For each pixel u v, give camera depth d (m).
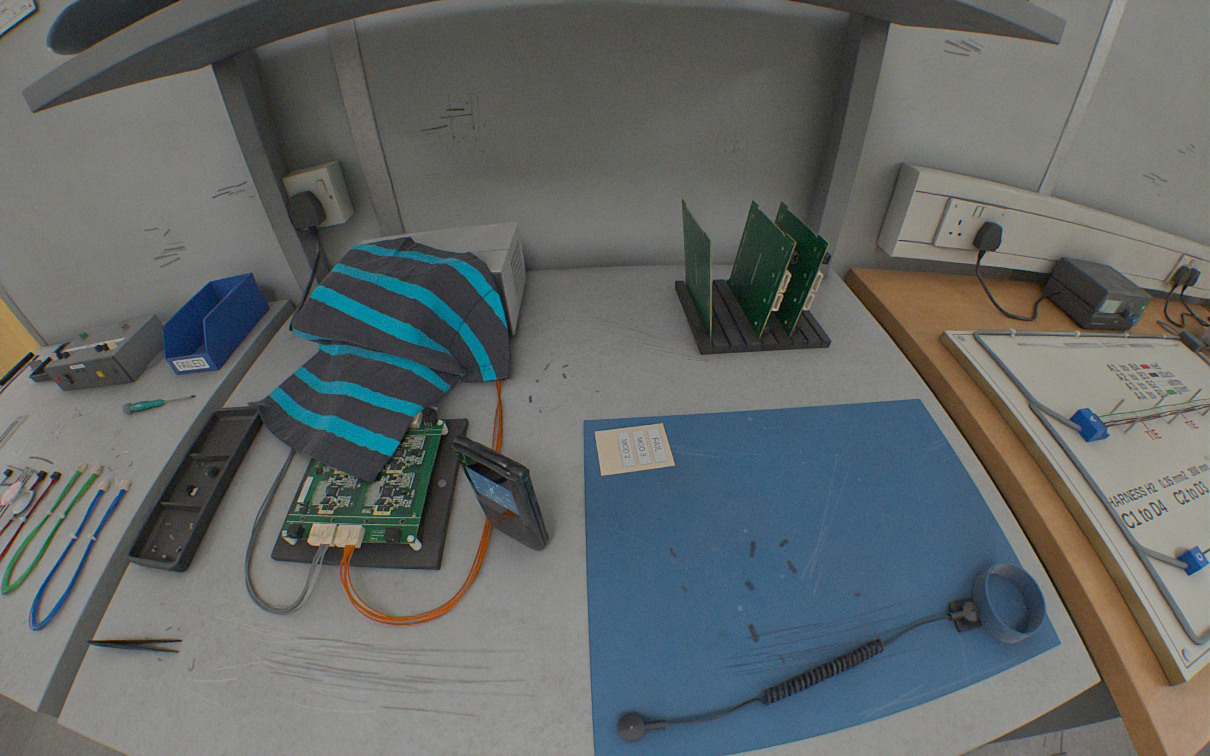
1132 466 0.335
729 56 0.457
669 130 0.527
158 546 0.290
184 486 0.332
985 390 0.451
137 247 0.509
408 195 0.555
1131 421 0.388
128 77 0.211
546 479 0.377
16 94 0.270
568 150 0.538
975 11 0.204
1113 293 0.517
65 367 0.427
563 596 0.300
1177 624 0.204
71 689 0.179
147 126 0.386
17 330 1.214
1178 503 0.290
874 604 0.283
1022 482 0.355
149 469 0.359
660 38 0.440
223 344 0.499
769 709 0.237
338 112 0.453
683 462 0.388
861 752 0.210
